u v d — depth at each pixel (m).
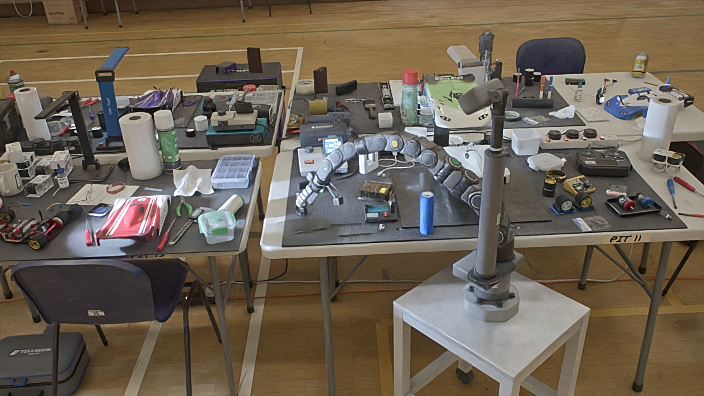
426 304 1.899
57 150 2.581
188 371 2.185
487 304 1.818
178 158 2.374
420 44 6.327
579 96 2.868
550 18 7.014
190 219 2.076
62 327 2.772
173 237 1.998
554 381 2.394
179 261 2.290
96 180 2.344
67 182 2.307
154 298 2.205
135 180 2.351
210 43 6.647
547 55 3.621
